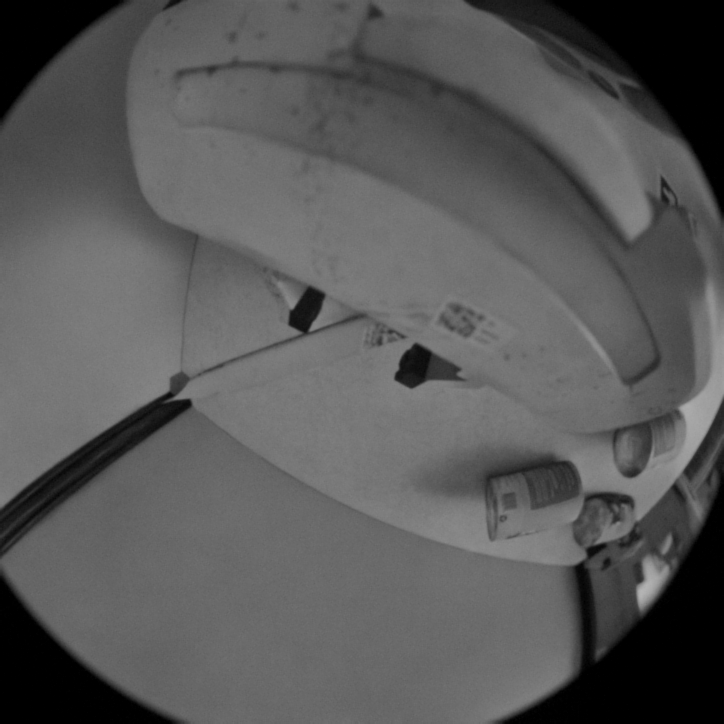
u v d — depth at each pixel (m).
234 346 0.273
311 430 0.276
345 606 0.175
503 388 0.065
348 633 0.142
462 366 0.066
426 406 0.220
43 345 0.103
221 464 0.290
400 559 0.250
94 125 0.059
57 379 0.126
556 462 0.188
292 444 0.296
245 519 0.238
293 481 0.316
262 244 0.058
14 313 0.065
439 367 0.097
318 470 0.298
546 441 0.187
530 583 0.206
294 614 0.152
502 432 0.202
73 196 0.082
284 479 0.313
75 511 0.118
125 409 0.236
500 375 0.060
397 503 0.278
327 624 0.149
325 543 0.247
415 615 0.172
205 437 0.314
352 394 0.242
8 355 0.064
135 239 0.166
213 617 0.116
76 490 0.136
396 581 0.218
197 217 0.058
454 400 0.209
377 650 0.123
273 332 0.248
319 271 0.059
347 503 0.307
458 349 0.060
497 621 0.148
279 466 0.323
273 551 0.215
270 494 0.283
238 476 0.286
